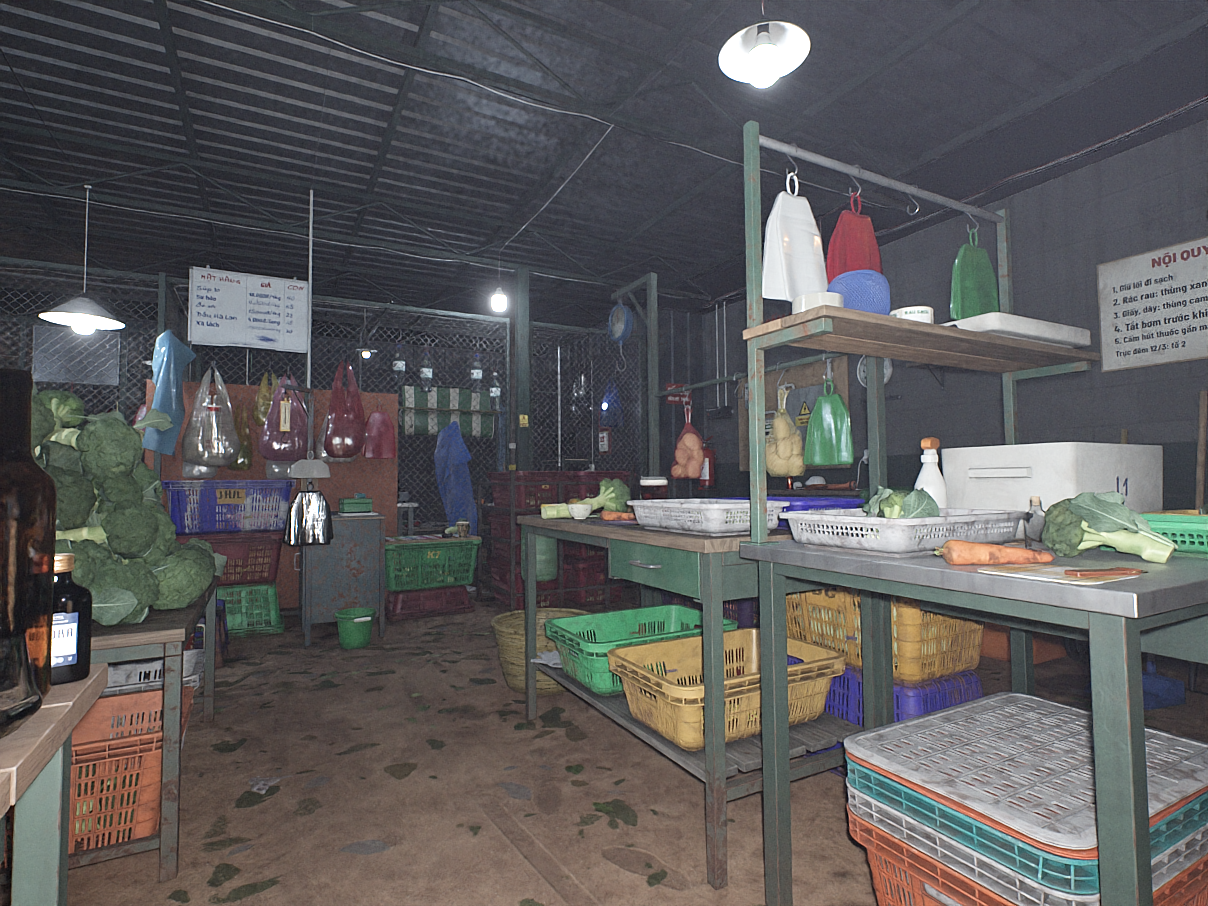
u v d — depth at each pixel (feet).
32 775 1.692
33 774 1.699
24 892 2.201
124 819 5.323
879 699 5.601
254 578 12.846
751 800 5.984
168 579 5.587
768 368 7.071
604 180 15.483
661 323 19.854
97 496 6.106
